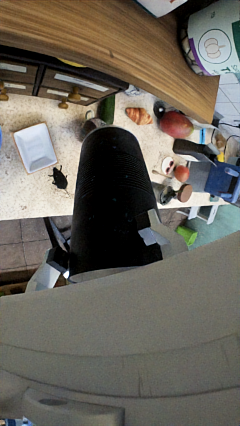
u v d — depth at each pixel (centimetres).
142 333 5.0
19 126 34.5
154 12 7.7
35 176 42.9
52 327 6.7
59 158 44.6
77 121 42.3
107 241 11.4
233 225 204.1
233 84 36.3
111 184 14.4
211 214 213.7
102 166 16.0
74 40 7.1
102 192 14.0
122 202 13.3
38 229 136.9
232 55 8.3
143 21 8.2
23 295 9.5
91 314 6.5
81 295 7.4
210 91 15.5
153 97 51.1
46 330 6.7
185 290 5.4
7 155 36.0
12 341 7.0
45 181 45.2
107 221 12.3
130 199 13.6
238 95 41.4
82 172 17.4
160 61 10.8
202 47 9.3
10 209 42.4
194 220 262.6
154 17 8.3
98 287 7.4
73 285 8.3
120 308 6.1
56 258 12.5
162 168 68.2
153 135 59.1
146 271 6.9
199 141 76.0
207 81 14.6
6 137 33.8
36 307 8.1
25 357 6.2
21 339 6.9
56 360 5.6
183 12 9.0
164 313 5.2
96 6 6.4
